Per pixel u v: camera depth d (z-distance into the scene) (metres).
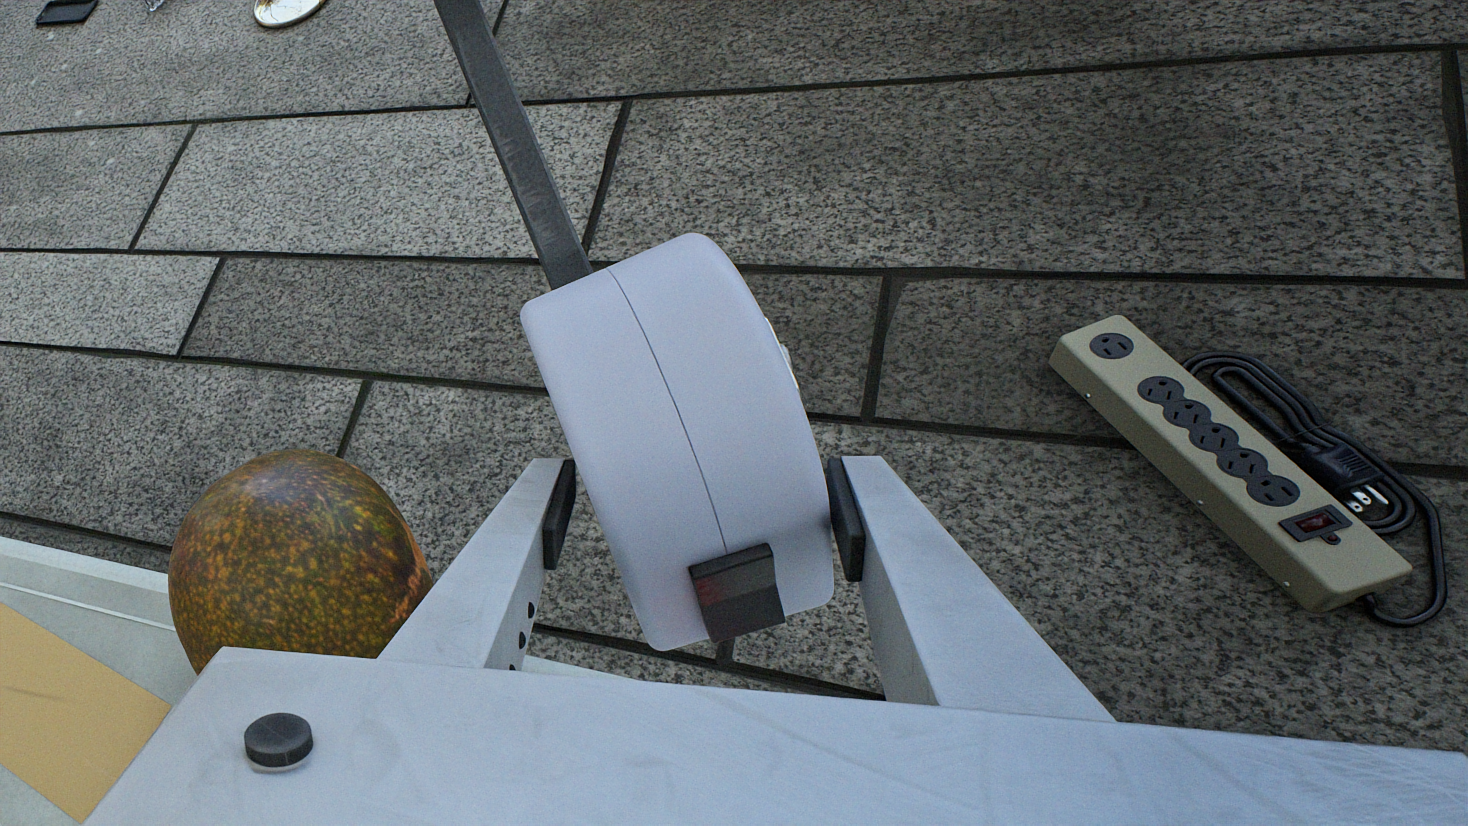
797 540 0.159
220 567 0.254
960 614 0.115
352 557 0.249
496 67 0.223
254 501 0.258
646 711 0.083
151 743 0.091
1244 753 0.068
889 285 1.088
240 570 0.250
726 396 0.149
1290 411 0.874
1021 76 1.148
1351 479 0.821
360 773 0.082
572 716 0.084
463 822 0.075
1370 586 0.775
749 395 0.148
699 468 0.152
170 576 0.271
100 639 0.356
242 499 0.259
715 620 0.173
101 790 0.326
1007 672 0.103
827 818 0.069
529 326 0.170
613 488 0.156
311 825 0.077
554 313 0.168
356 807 0.078
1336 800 0.063
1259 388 0.893
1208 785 0.066
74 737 0.340
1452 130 0.943
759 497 0.152
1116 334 0.931
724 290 0.152
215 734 0.091
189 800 0.083
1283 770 0.066
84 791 0.329
